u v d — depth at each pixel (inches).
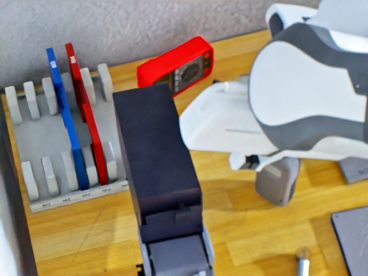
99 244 45.91
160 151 38.75
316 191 44.97
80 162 45.30
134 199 39.98
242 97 29.91
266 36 52.07
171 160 38.27
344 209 43.96
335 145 23.40
